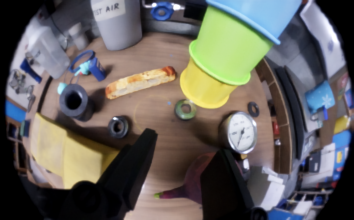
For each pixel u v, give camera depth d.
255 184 0.105
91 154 0.065
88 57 0.176
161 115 0.153
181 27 0.229
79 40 0.152
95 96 0.145
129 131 0.136
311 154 0.734
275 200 0.066
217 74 0.103
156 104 0.158
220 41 0.071
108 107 0.143
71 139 0.063
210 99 0.149
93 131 0.125
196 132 0.151
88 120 0.129
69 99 0.095
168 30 0.240
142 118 0.147
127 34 0.163
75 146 0.062
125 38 0.169
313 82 0.211
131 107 0.150
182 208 0.104
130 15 0.126
